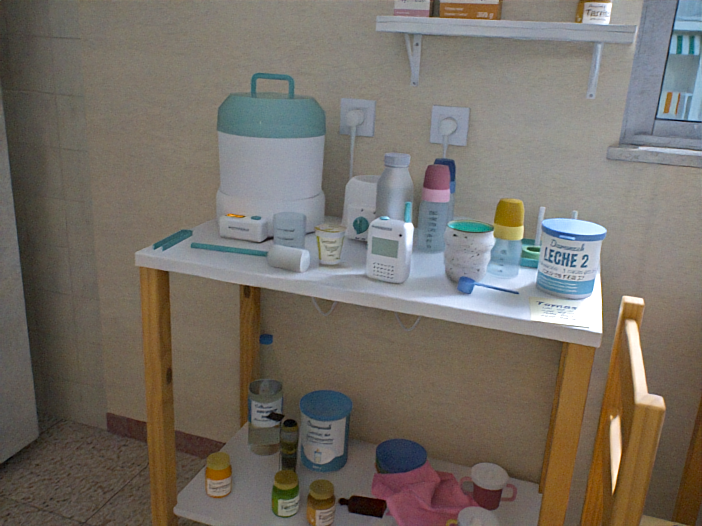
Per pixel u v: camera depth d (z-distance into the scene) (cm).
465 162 151.5
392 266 117.0
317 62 156.6
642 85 140.6
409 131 153.8
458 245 116.3
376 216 126.5
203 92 168.8
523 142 146.0
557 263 115.1
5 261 174.0
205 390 195.7
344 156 160.9
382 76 152.4
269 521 145.8
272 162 135.7
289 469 155.5
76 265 198.9
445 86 148.3
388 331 170.1
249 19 159.2
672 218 140.2
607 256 146.8
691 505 148.3
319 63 156.5
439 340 166.0
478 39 143.2
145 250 129.9
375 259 118.1
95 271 197.1
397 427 177.2
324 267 125.2
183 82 169.9
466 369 165.8
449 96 148.6
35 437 194.1
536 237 139.8
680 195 138.5
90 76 178.7
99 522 173.8
